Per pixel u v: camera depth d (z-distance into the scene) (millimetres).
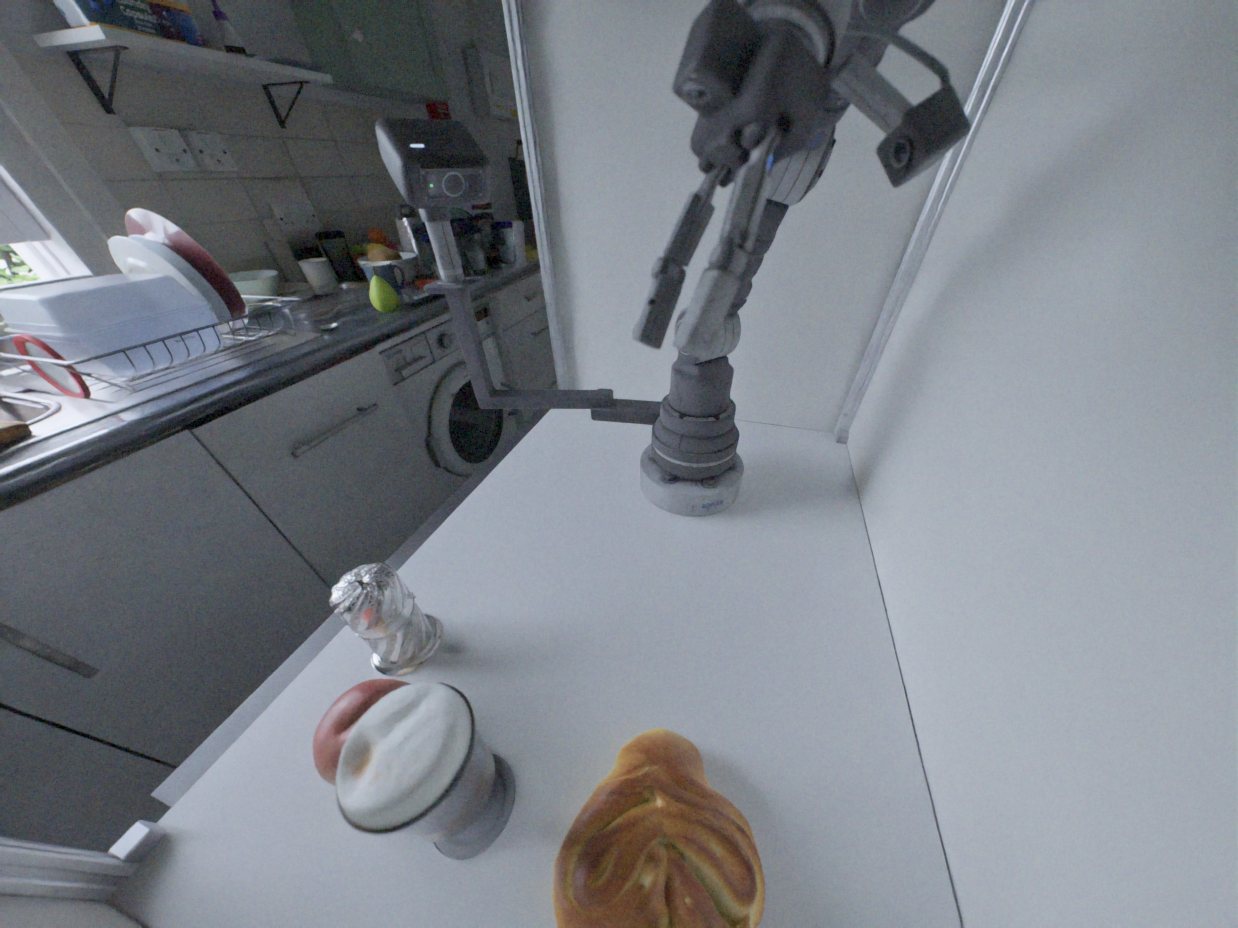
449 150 376
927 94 467
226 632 817
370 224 1568
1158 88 244
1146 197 237
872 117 180
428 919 276
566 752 352
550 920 274
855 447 677
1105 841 195
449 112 1801
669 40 504
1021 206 353
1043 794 230
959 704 311
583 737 361
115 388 735
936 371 447
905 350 545
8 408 723
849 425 725
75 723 637
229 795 333
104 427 613
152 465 668
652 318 208
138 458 651
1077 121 306
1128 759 191
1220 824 157
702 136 177
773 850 300
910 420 488
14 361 842
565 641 435
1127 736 193
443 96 1601
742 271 162
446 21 1758
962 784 293
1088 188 282
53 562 587
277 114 1220
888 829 308
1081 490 241
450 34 1789
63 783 637
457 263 487
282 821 319
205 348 755
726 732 362
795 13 146
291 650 956
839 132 508
